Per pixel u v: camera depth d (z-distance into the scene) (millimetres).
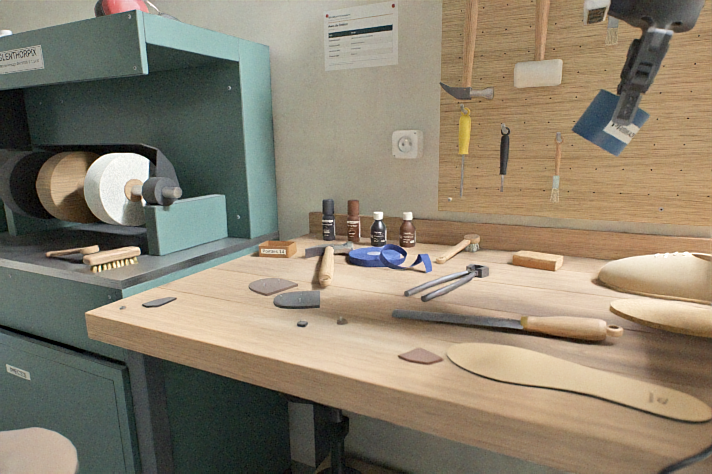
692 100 878
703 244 909
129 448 966
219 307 747
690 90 876
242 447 1289
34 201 1260
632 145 935
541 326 616
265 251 1054
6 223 1424
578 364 544
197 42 1027
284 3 1246
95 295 948
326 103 1248
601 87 940
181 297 798
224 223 1266
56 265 1018
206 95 1223
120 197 1096
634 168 942
